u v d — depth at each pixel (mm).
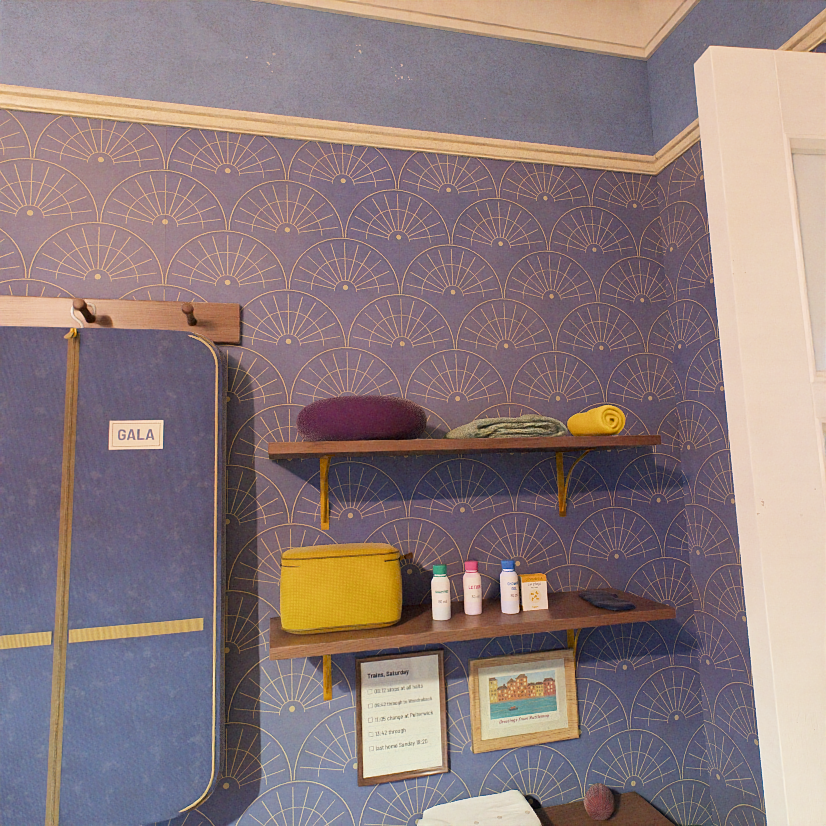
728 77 709
